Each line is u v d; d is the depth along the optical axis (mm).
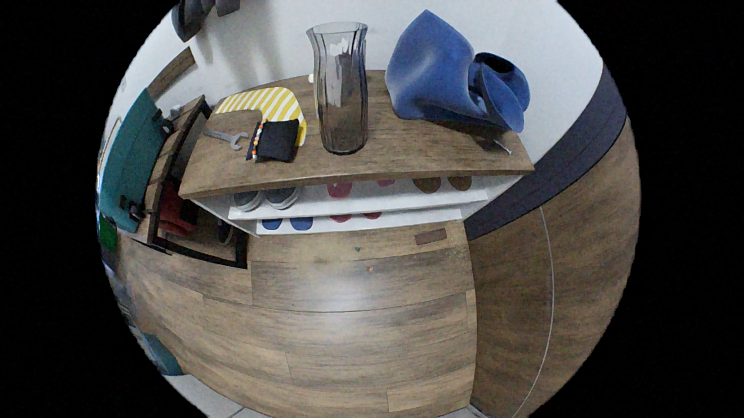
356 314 592
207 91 362
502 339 372
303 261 665
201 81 316
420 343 540
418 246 704
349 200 508
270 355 478
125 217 105
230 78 362
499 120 226
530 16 117
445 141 331
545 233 303
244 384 356
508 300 409
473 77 291
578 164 186
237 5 123
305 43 339
